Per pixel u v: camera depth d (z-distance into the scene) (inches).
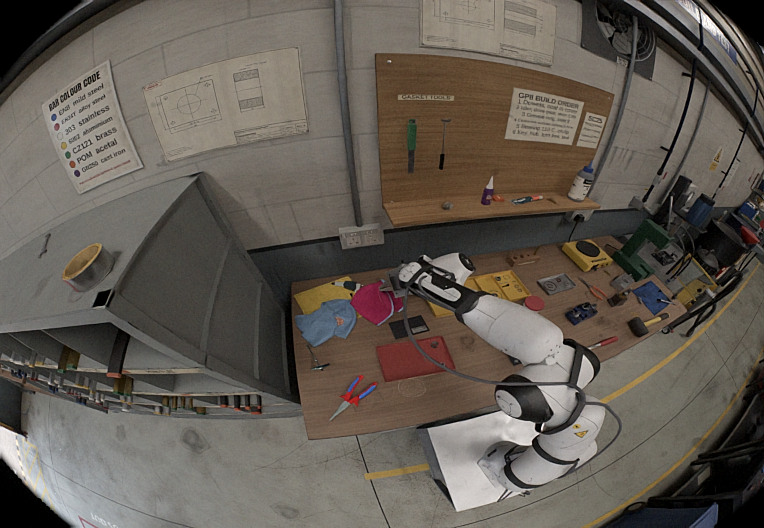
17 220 13.17
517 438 27.38
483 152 29.13
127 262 11.77
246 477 37.73
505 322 17.15
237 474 37.92
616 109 25.05
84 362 14.80
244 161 24.31
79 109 9.76
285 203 30.42
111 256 11.70
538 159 31.21
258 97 18.66
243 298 31.50
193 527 19.06
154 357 17.17
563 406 13.04
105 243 13.63
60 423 27.71
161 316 14.82
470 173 31.58
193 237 21.83
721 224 55.73
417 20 14.36
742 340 52.18
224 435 46.22
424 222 30.22
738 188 53.03
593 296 39.21
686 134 28.85
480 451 26.44
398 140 25.95
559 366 14.60
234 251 31.81
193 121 18.32
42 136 8.59
